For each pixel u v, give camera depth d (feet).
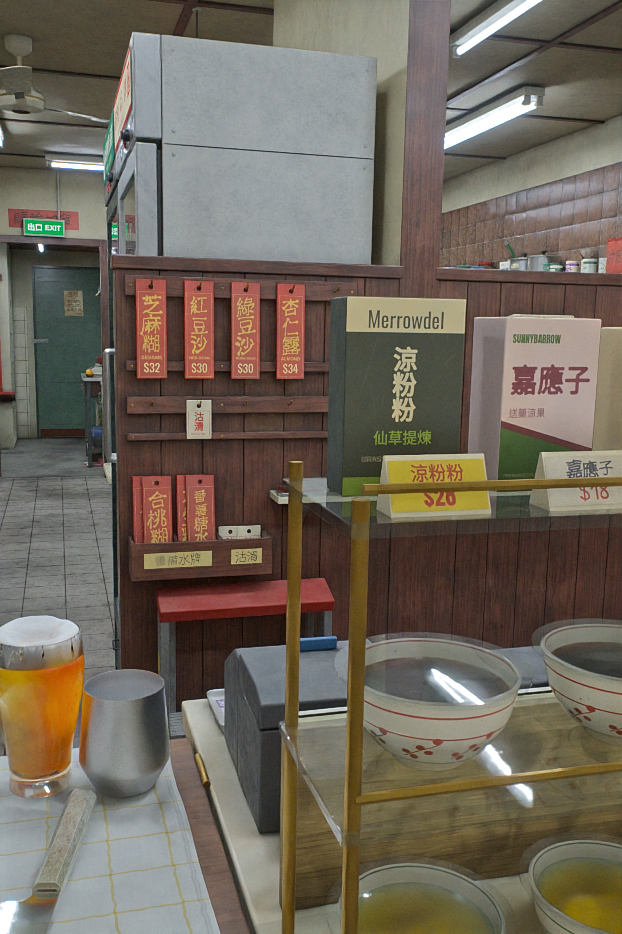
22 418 34.253
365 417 1.758
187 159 6.628
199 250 6.756
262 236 6.867
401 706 1.741
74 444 32.985
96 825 2.660
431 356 1.767
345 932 1.658
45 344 34.053
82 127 18.797
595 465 1.719
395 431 1.776
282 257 6.934
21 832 2.620
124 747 2.734
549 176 19.533
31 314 33.743
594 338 1.869
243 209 6.796
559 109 16.695
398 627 7.386
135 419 6.546
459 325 1.770
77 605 14.171
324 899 2.313
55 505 21.898
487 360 1.867
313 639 2.901
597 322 1.865
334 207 6.982
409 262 6.907
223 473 6.790
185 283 6.415
